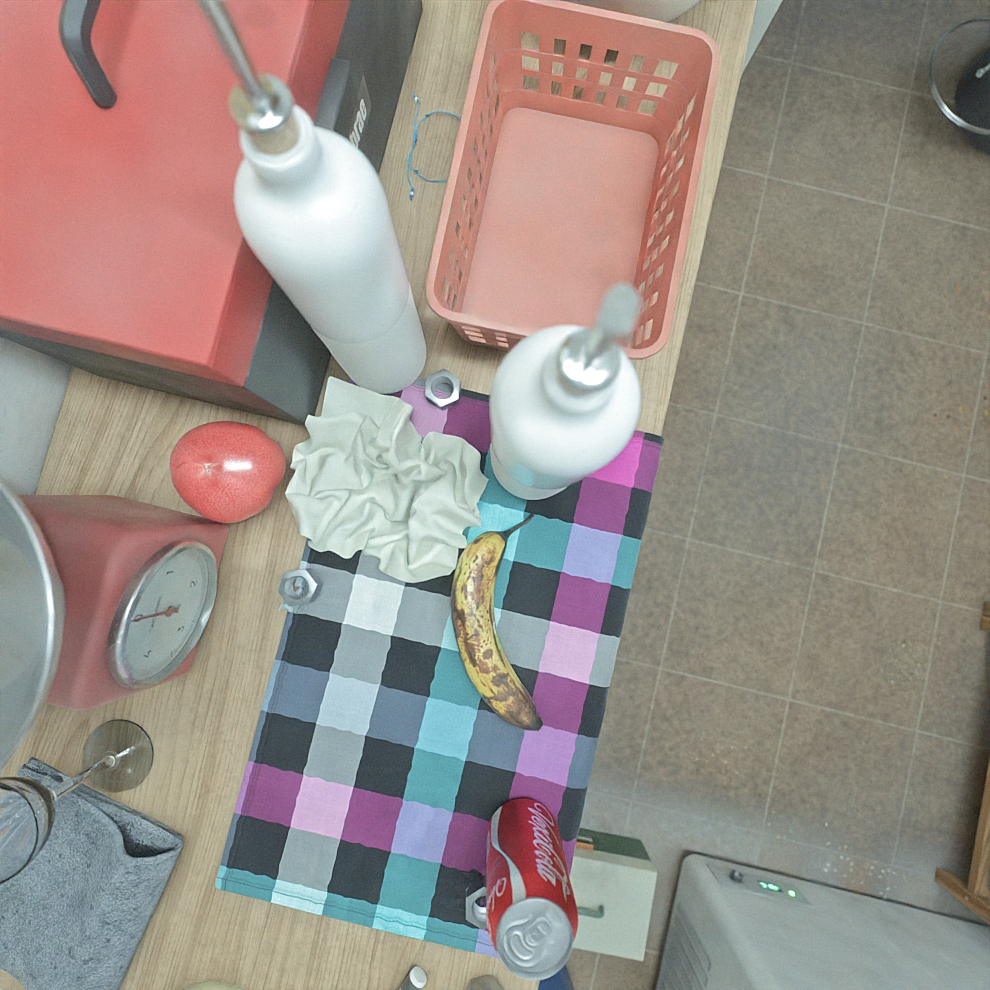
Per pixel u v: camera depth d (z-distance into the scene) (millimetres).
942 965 1038
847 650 1309
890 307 1362
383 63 436
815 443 1339
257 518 466
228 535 465
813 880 1275
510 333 389
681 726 1293
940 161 1387
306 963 445
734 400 1343
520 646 461
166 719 455
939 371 1353
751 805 1284
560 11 404
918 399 1348
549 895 338
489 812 453
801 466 1335
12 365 422
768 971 903
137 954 444
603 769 1285
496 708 428
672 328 480
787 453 1336
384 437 438
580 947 1140
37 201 301
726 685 1300
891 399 1347
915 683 1306
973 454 1341
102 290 298
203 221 301
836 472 1335
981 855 1186
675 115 456
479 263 478
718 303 1357
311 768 453
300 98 325
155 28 308
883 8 1411
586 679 458
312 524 421
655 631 1306
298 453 455
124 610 338
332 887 448
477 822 452
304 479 452
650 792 1283
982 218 1379
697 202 488
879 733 1297
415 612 462
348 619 461
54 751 453
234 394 382
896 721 1300
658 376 478
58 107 304
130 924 418
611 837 1259
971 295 1366
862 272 1366
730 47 497
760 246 1368
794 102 1392
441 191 486
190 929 445
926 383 1351
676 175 428
